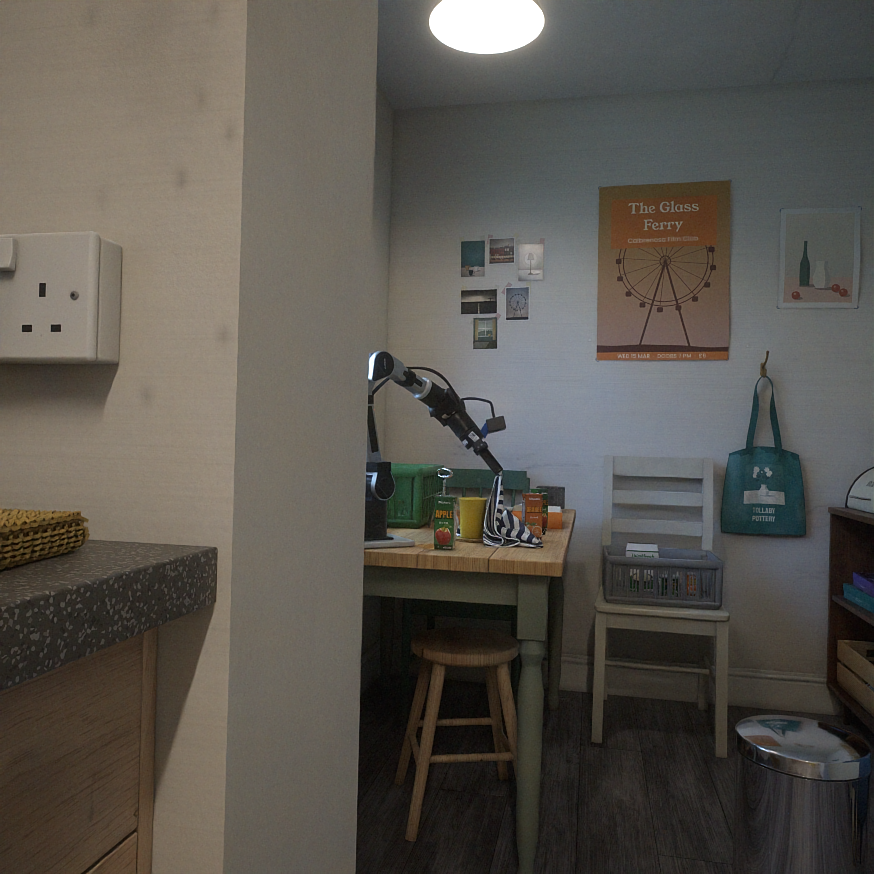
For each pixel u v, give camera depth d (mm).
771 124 2879
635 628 2469
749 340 2885
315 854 674
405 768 2133
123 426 521
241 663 521
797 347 2849
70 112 533
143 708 496
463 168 3124
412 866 1729
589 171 3018
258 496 541
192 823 506
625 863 1764
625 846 1839
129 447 520
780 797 1439
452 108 3137
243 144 506
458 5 2002
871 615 2435
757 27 2501
